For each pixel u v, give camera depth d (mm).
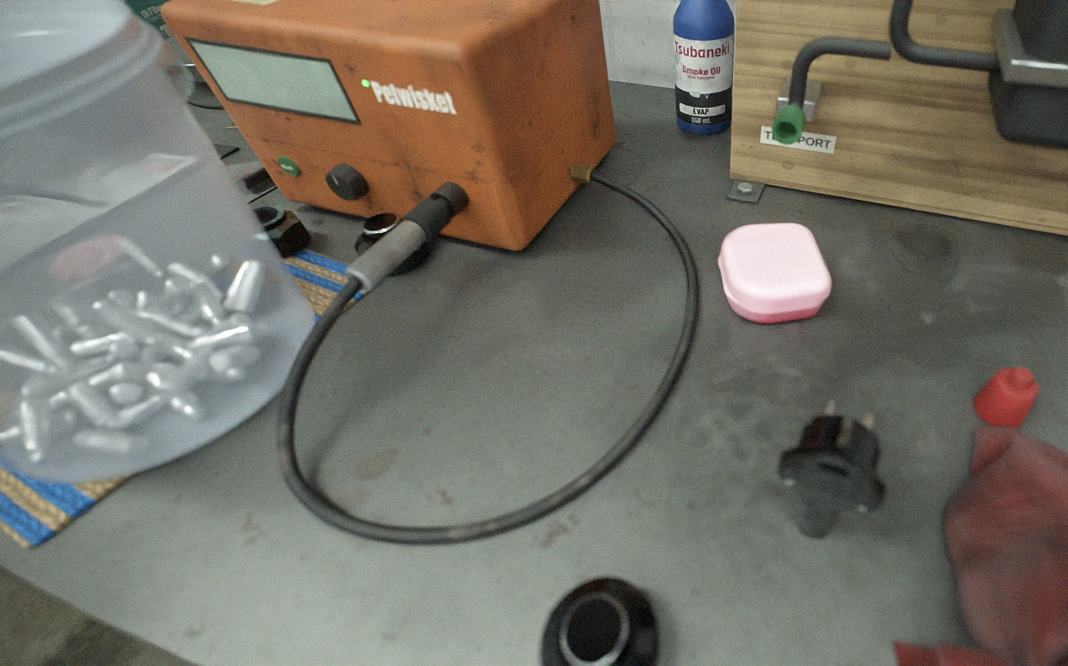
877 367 352
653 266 426
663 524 278
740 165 497
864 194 478
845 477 221
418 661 234
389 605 251
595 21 452
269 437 315
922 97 406
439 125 356
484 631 243
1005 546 238
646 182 514
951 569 261
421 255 424
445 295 403
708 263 428
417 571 261
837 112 435
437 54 319
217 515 282
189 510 284
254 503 287
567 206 486
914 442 312
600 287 409
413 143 375
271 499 288
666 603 251
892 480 295
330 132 394
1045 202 431
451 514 282
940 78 393
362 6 364
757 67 430
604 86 493
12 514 279
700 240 449
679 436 316
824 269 375
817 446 225
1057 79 286
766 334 374
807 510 255
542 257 434
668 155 550
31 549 270
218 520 280
